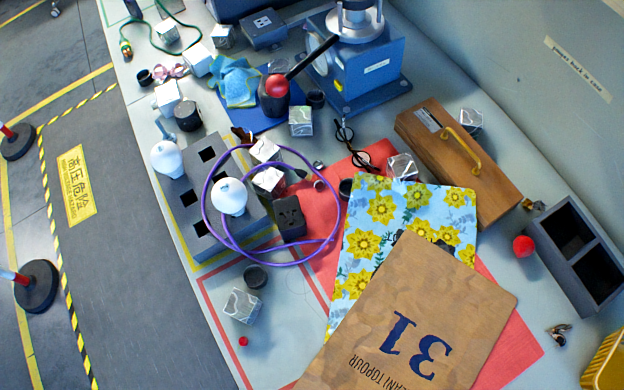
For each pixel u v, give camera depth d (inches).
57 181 68.32
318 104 30.77
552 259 23.40
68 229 63.43
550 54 22.73
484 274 24.56
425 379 21.89
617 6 10.36
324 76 31.03
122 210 64.33
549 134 26.51
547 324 22.68
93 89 78.95
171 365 52.40
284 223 25.15
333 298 24.59
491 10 25.56
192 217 26.26
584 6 18.36
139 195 65.41
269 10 35.23
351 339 23.35
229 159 28.13
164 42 36.69
